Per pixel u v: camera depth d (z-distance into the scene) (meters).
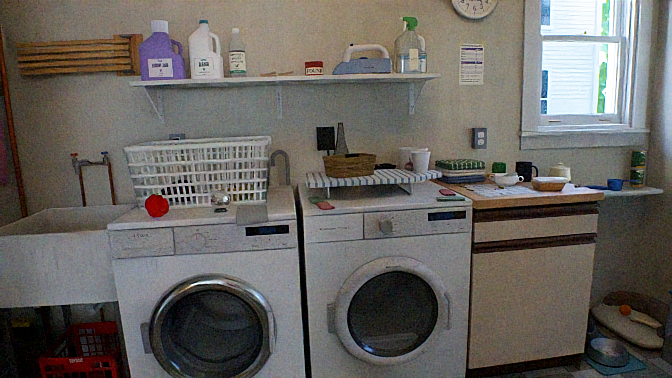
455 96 2.239
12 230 1.745
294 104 2.138
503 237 1.764
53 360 1.728
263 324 1.557
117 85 2.009
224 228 1.512
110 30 1.959
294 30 2.072
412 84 2.194
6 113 1.924
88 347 2.066
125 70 1.987
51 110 1.988
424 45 2.056
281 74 1.922
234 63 1.953
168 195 1.645
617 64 2.394
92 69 1.932
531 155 2.359
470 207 1.665
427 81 2.205
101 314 2.174
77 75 1.975
